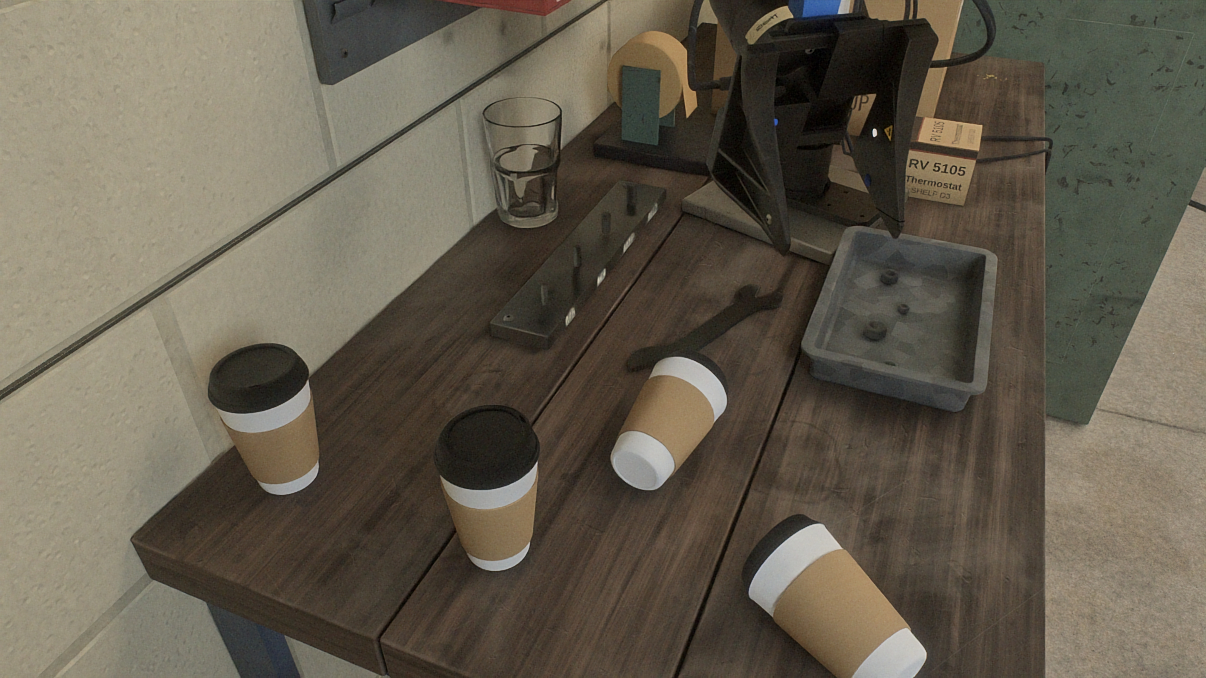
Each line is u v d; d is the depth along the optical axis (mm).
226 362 584
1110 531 1683
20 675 540
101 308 535
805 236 901
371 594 555
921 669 511
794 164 930
